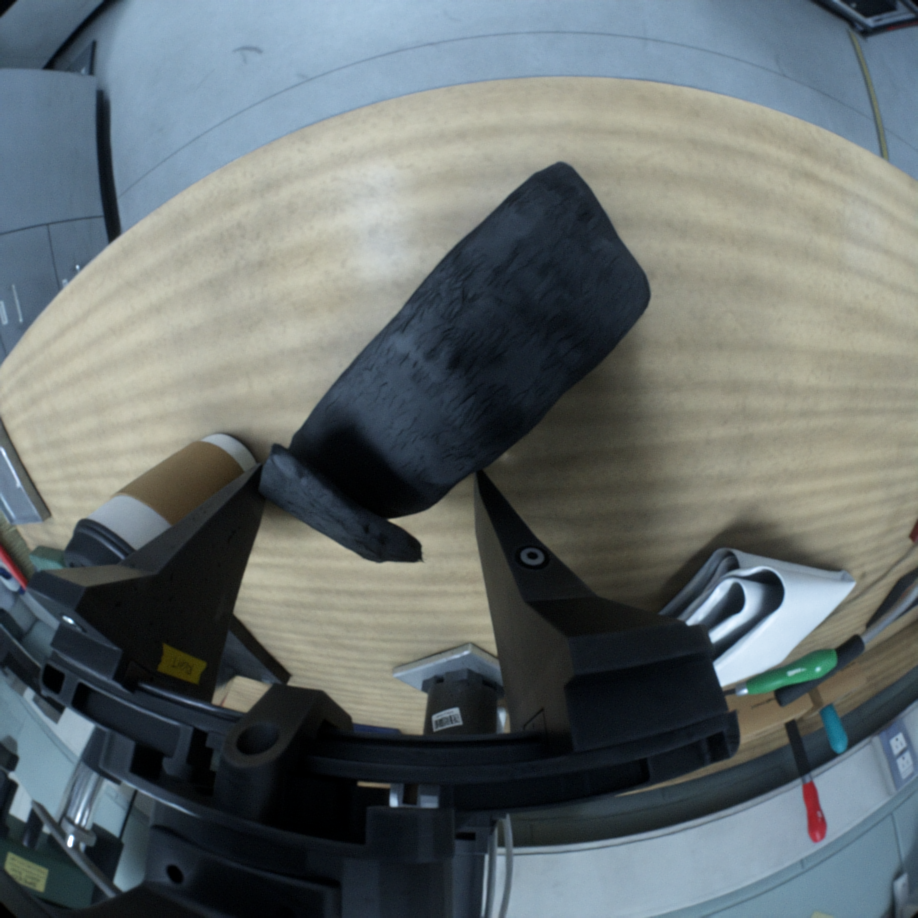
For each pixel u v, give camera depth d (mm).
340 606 248
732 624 139
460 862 134
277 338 147
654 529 191
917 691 215
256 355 152
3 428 188
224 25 421
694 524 188
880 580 225
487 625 246
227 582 94
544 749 53
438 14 493
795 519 183
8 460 195
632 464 170
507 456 172
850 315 112
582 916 182
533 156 104
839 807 153
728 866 175
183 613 74
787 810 200
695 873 187
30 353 148
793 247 104
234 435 176
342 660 298
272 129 684
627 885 206
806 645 284
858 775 172
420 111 96
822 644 289
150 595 63
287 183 111
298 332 146
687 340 135
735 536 192
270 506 201
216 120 639
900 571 219
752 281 117
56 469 210
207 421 172
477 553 207
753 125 78
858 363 124
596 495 181
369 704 358
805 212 93
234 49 494
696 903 160
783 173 87
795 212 95
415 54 575
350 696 350
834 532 188
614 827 308
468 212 118
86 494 221
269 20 449
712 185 99
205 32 419
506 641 86
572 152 102
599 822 321
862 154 63
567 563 208
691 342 136
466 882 123
